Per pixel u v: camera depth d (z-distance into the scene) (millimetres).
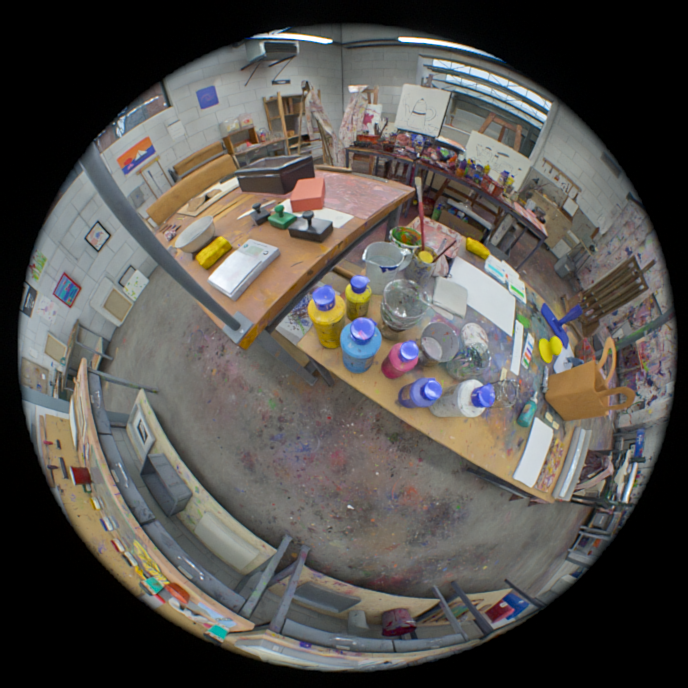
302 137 1964
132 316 1433
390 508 888
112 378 620
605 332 1308
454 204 1503
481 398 244
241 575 468
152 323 1369
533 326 489
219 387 1157
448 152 949
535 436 351
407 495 916
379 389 433
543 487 271
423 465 983
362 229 484
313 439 1056
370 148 1150
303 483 956
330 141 1361
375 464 1000
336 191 541
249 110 875
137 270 1377
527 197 1462
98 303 921
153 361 1221
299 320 1070
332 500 917
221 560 508
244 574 470
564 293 1514
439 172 1050
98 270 745
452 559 644
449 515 829
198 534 532
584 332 1177
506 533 649
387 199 518
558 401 344
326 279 1187
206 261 401
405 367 342
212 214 557
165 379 1165
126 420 877
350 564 707
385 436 1058
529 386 417
